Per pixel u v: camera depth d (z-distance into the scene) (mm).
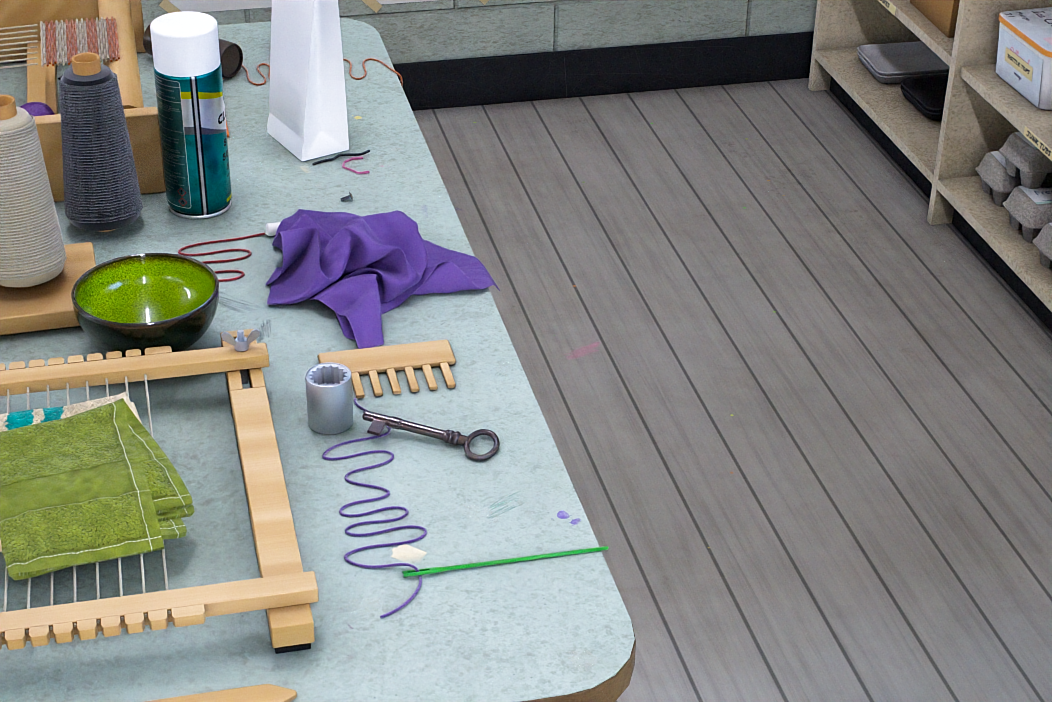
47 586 1258
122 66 1810
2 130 1475
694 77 3668
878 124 3360
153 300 1540
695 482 2525
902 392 2727
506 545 1304
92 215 1664
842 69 3542
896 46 3579
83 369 1417
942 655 2226
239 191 1772
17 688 1171
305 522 1324
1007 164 2993
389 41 3486
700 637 2248
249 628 1223
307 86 1789
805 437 2622
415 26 3482
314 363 1508
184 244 1679
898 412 2681
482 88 3574
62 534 1232
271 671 1188
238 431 1369
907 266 3058
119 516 1249
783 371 2773
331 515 1331
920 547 2407
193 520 1324
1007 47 2938
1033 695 2167
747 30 3648
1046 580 2352
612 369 2771
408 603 1248
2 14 2001
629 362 2789
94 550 1232
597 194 3269
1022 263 2887
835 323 2896
